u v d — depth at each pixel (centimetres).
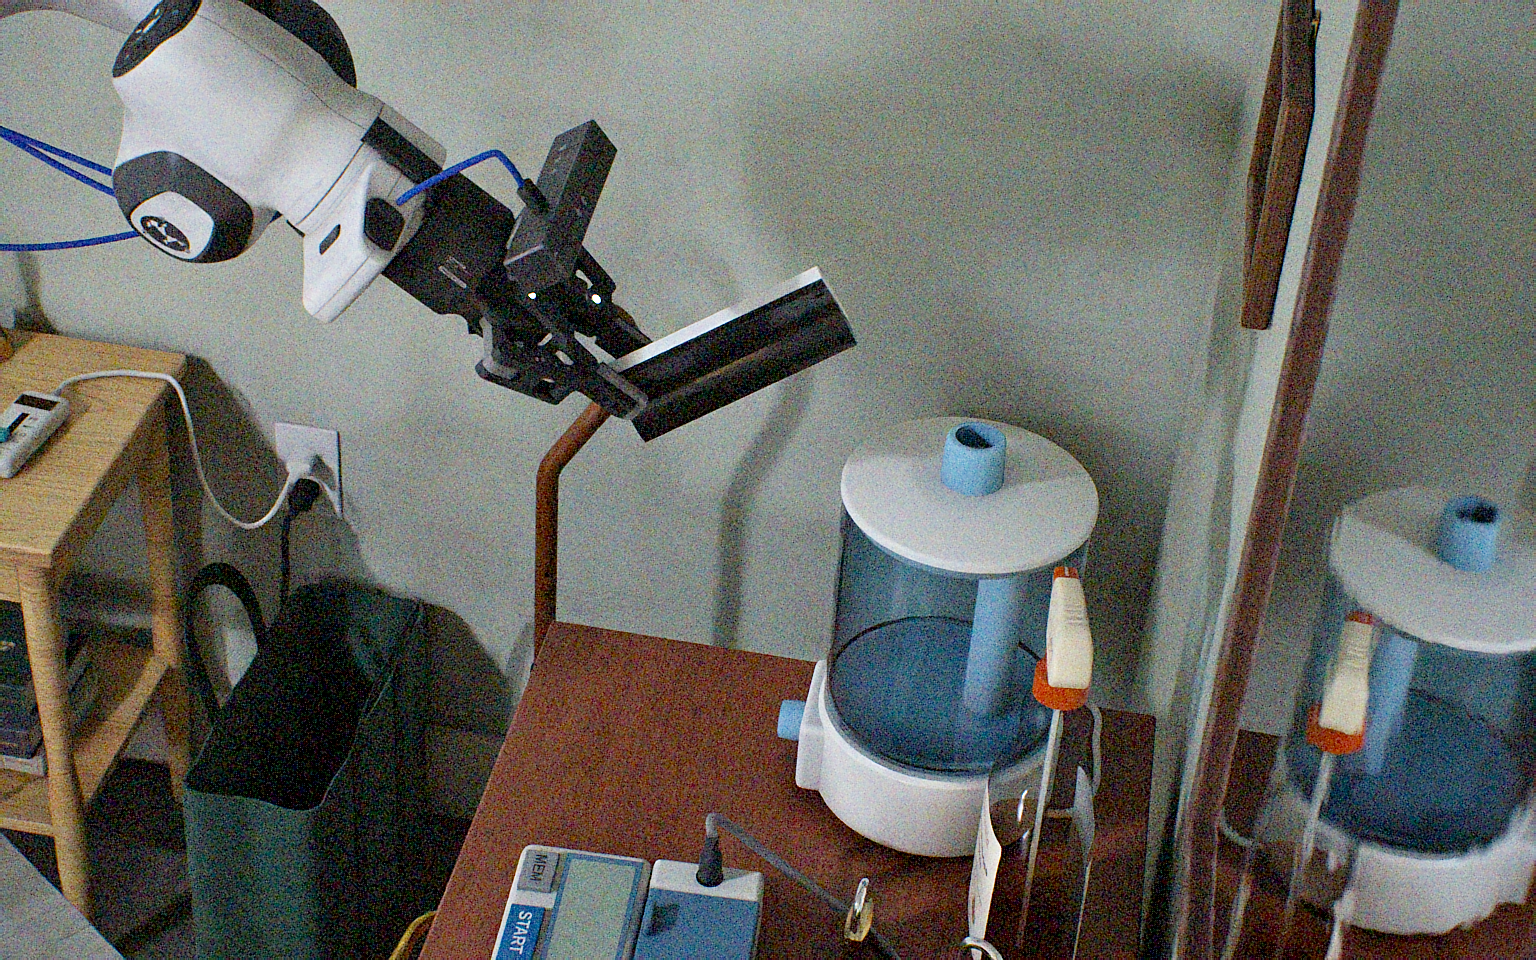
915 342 254.4
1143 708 245.9
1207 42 231.2
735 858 174.1
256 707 274.6
